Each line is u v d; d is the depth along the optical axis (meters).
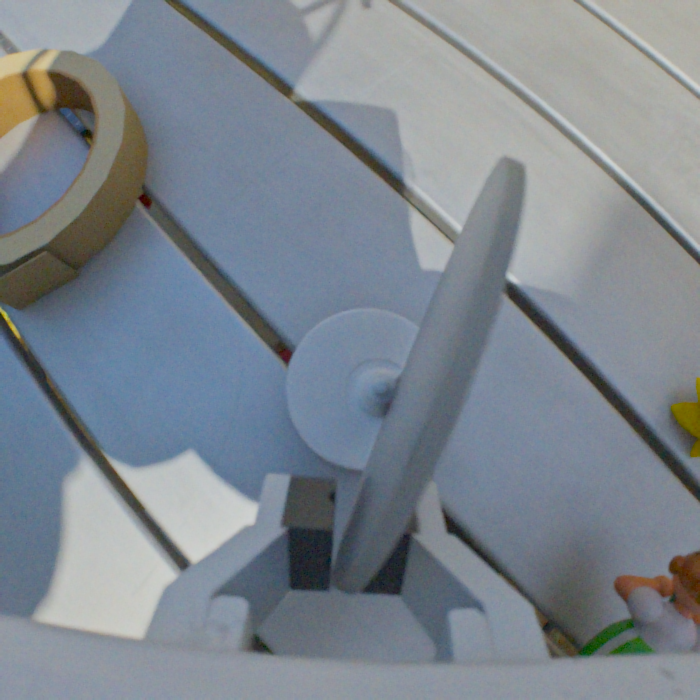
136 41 0.196
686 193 0.177
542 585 0.147
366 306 0.168
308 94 0.187
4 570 0.149
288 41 0.194
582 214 0.175
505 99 0.186
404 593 0.087
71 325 0.168
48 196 0.180
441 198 0.176
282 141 0.182
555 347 0.165
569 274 0.170
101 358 0.165
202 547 0.151
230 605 0.064
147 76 0.191
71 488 0.155
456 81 0.188
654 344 0.164
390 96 0.187
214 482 0.156
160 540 0.156
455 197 0.177
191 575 0.069
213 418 0.160
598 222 0.174
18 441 0.159
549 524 0.152
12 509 0.154
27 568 0.149
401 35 0.194
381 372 0.125
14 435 0.159
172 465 0.157
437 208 0.176
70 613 0.146
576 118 0.185
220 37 0.201
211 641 0.058
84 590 0.148
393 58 0.191
